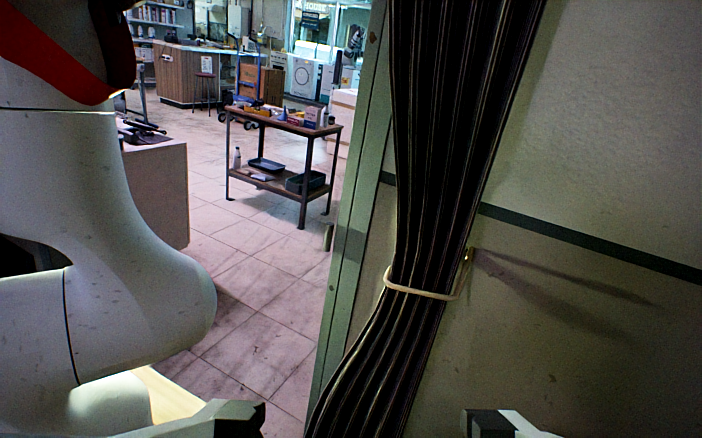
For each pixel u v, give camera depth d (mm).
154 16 6787
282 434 1428
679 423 462
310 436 746
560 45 395
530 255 480
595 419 511
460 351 575
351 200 570
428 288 509
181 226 2164
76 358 305
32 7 236
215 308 393
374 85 495
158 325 338
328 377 725
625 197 412
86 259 296
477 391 584
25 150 259
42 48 240
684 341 431
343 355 690
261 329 1907
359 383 635
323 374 729
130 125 1973
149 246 341
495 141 380
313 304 2155
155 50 5809
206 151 4303
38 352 289
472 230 504
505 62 380
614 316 457
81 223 288
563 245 457
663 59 362
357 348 585
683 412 456
